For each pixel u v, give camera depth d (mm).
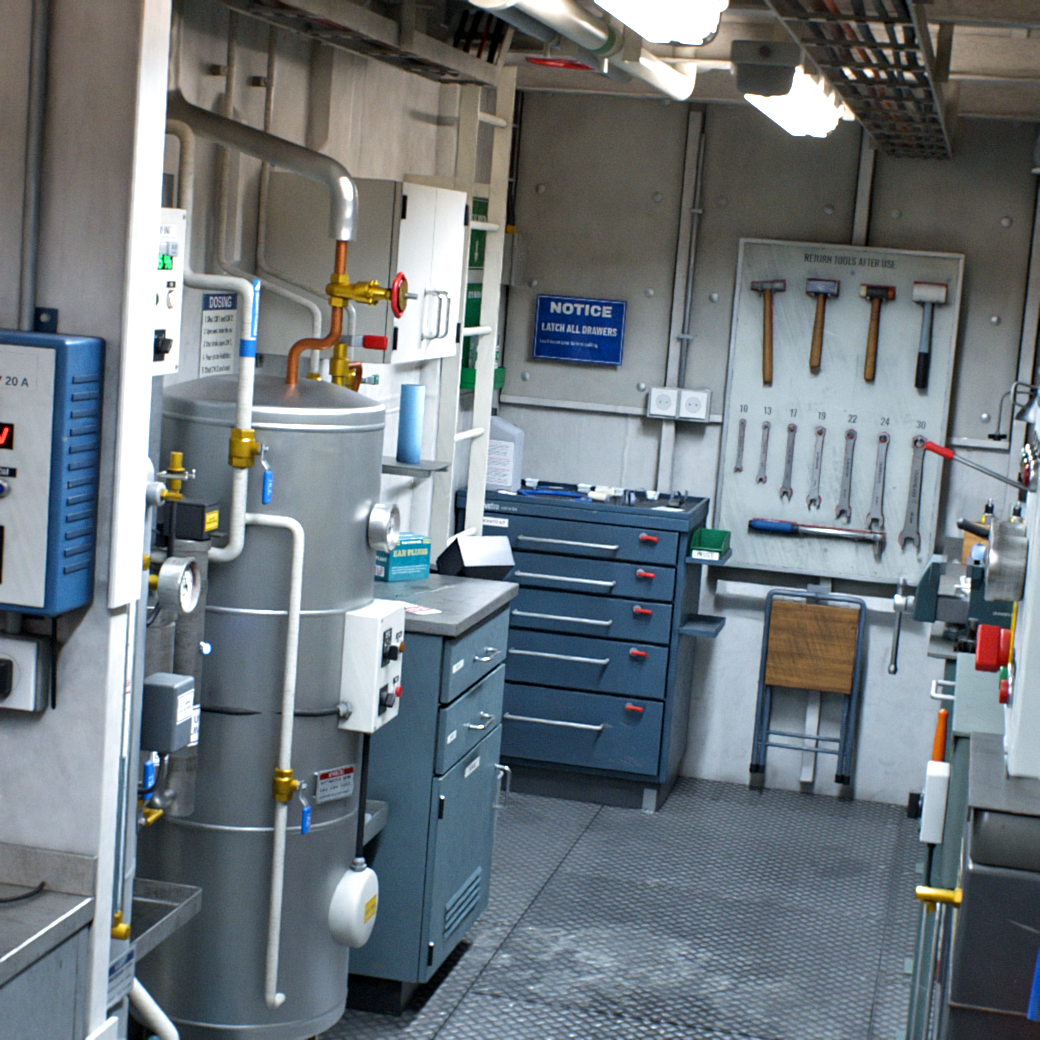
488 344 5803
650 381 6626
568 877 5590
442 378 5442
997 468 6444
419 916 4436
